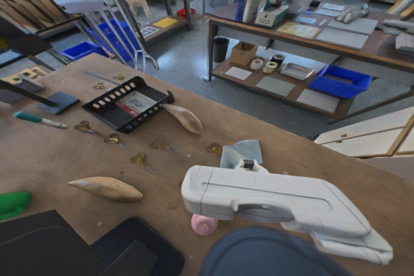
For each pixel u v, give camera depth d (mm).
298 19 888
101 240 243
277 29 832
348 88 1188
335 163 314
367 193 283
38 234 184
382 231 251
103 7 743
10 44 262
